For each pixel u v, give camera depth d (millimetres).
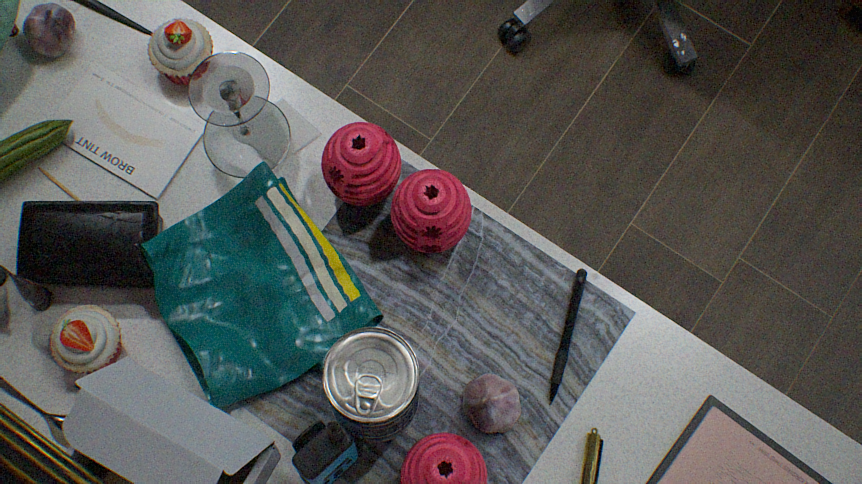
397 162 1246
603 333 1269
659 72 2354
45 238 1241
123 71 1361
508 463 1228
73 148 1328
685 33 2274
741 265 2236
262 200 1260
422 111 2327
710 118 2325
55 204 1260
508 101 2334
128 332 1269
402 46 2369
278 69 1362
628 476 1226
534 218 2262
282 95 1352
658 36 2378
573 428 1241
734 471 1212
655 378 1257
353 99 2334
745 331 2198
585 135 2313
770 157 2301
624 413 1245
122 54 1367
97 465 1224
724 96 2339
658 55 2365
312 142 1335
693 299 2216
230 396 1225
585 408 1247
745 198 2275
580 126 2319
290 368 1247
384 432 1190
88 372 1224
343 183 1231
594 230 2255
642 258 2239
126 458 1092
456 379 1254
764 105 2334
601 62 2360
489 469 1226
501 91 2340
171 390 1175
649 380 1256
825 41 2376
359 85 2343
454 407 1245
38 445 746
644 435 1239
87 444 1099
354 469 1226
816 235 2254
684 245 2247
